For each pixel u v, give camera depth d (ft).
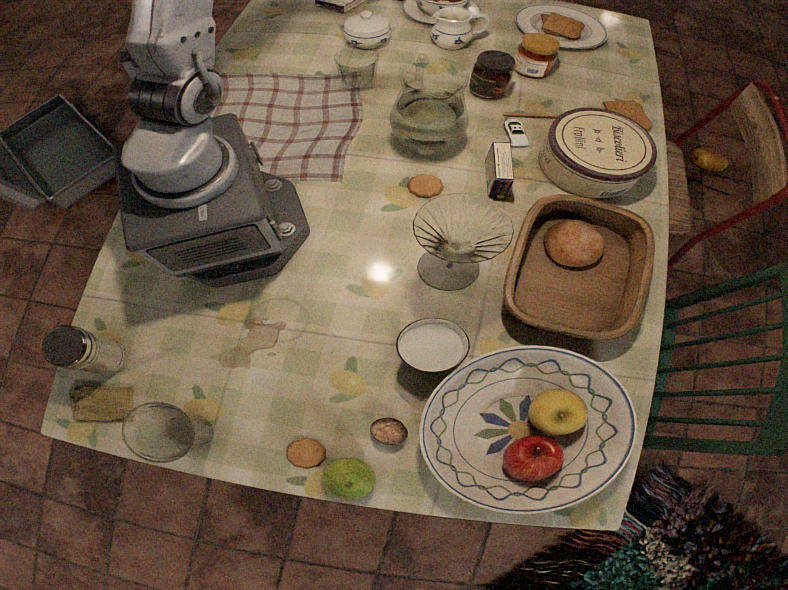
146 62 1.483
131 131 5.948
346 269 2.720
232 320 2.649
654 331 2.612
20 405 4.979
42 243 5.529
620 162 2.555
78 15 6.793
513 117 2.995
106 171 5.575
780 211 5.582
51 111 5.956
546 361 2.422
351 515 4.684
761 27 6.703
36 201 5.179
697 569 4.383
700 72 6.248
